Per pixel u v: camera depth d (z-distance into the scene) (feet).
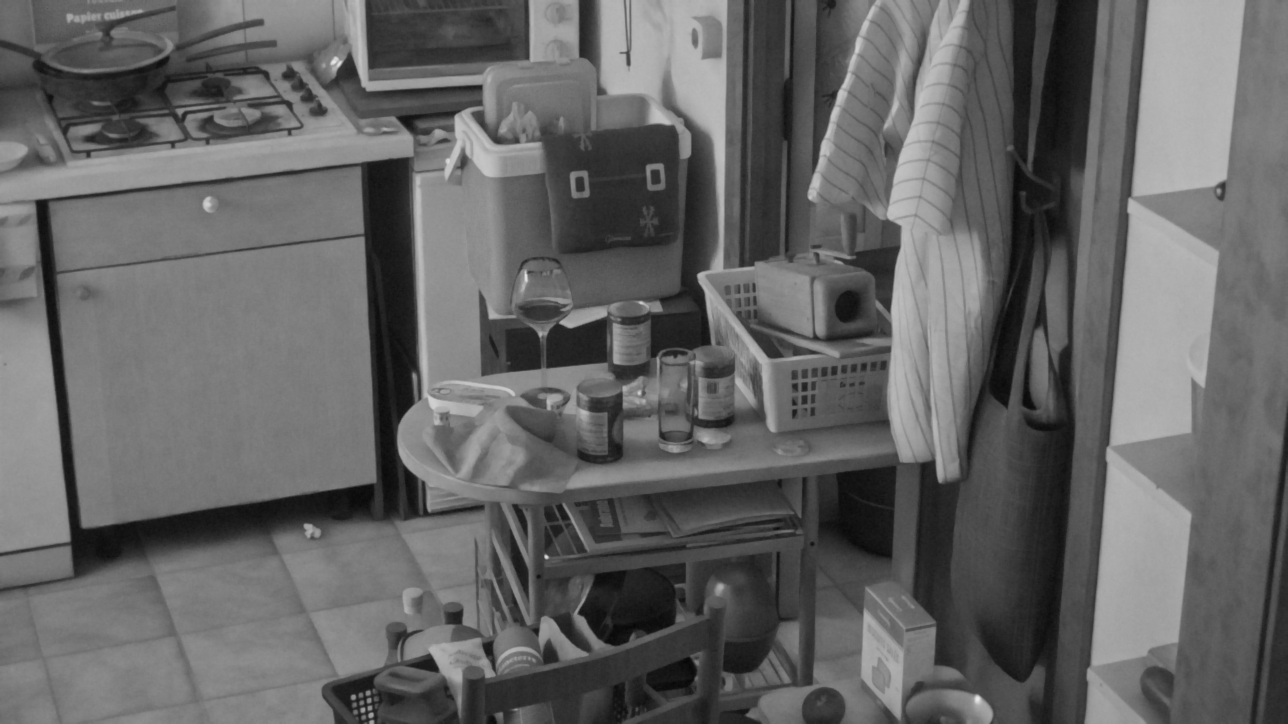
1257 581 6.832
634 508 12.115
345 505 16.783
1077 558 10.805
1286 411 6.577
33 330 15.222
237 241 15.479
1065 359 10.953
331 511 16.840
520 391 12.625
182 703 14.573
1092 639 10.879
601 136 14.344
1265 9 6.408
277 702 14.578
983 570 11.363
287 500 17.071
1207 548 7.063
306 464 16.261
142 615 15.559
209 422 15.897
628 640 12.359
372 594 15.811
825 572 16.081
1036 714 11.804
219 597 15.776
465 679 9.284
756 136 14.016
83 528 15.879
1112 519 10.551
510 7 16.166
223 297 15.593
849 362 12.055
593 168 14.316
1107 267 10.191
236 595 15.800
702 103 14.678
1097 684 8.960
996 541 11.195
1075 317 10.810
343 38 16.721
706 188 14.817
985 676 12.278
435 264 16.022
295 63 17.097
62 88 15.714
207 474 16.036
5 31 16.391
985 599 11.372
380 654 15.099
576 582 12.443
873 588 11.333
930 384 11.326
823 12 14.025
